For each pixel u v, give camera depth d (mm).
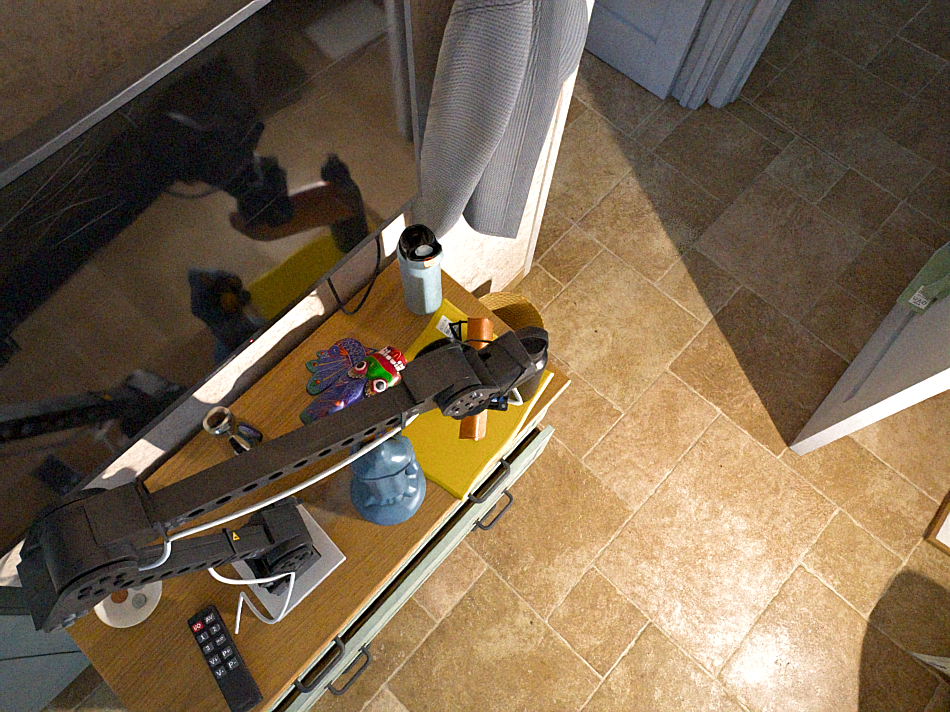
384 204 898
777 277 2287
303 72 620
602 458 2062
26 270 538
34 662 1520
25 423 659
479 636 1883
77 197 527
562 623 1897
